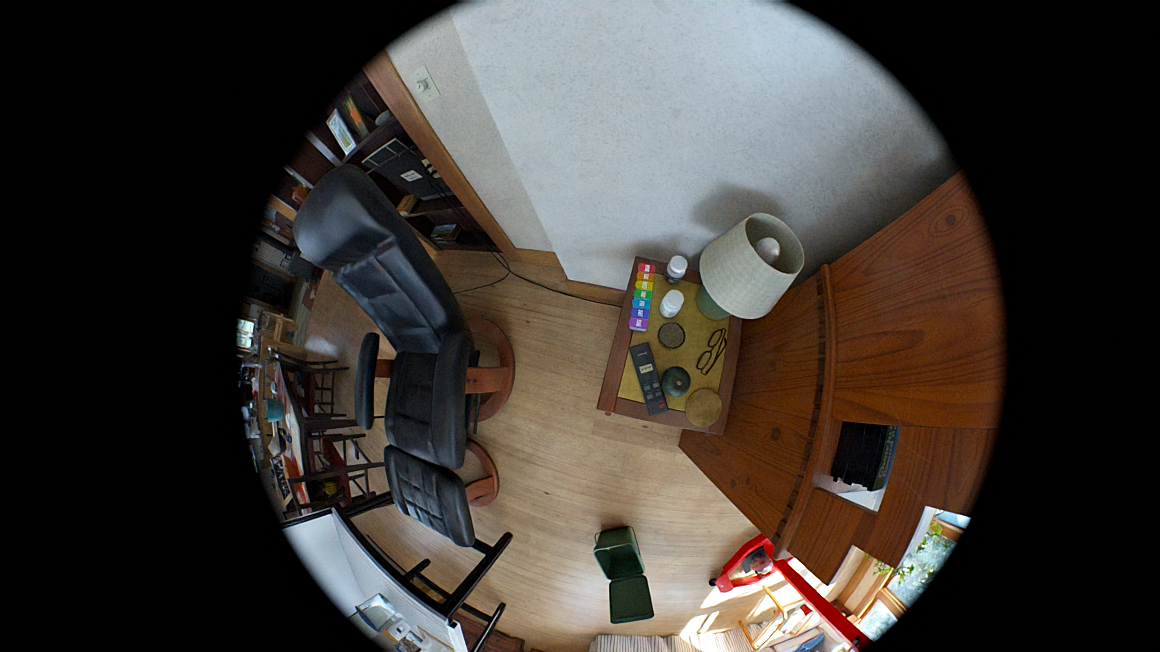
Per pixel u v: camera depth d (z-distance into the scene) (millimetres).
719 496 966
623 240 627
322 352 1072
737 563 803
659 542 921
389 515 850
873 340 187
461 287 1154
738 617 744
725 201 378
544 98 204
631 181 395
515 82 162
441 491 553
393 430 585
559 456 1005
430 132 285
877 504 205
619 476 991
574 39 97
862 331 210
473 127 325
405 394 620
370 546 271
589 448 1014
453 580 785
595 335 1104
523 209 721
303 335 1111
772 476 336
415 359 673
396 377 644
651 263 596
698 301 558
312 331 1120
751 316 393
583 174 393
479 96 231
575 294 1140
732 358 553
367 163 303
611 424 1035
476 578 491
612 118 247
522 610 773
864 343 204
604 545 773
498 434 1017
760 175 281
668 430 1030
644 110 222
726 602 796
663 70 144
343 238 201
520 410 1041
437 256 1201
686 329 566
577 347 1094
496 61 110
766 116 166
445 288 552
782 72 84
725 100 168
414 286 442
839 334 261
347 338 1101
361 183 164
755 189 317
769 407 428
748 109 168
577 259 802
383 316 516
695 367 551
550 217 568
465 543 539
